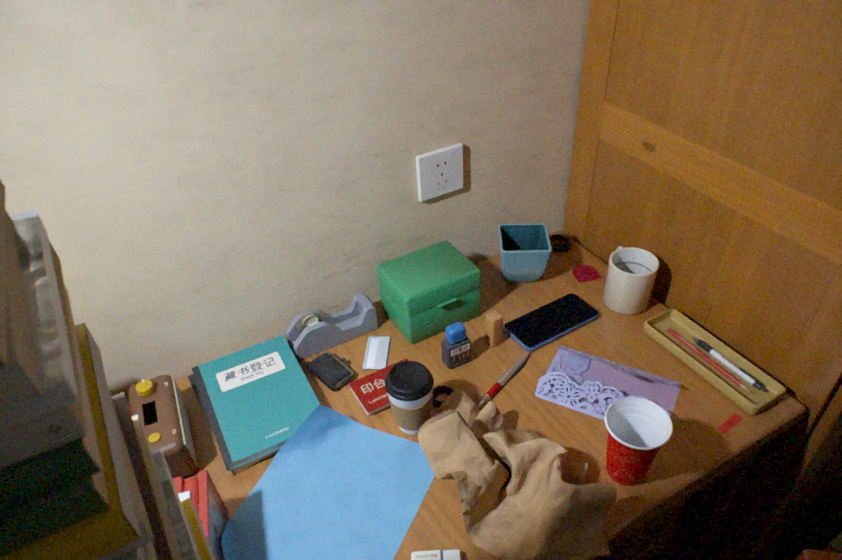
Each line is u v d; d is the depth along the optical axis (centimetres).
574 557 73.1
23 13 64.0
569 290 112.5
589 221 120.3
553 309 107.2
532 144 111.3
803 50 73.4
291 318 105.4
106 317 87.9
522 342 101.2
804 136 77.2
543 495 76.6
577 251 121.5
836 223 77.6
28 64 66.6
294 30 78.8
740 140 85.1
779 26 74.8
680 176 96.3
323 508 80.4
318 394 95.5
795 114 77.1
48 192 74.8
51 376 23.3
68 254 80.2
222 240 90.4
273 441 85.6
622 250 106.5
